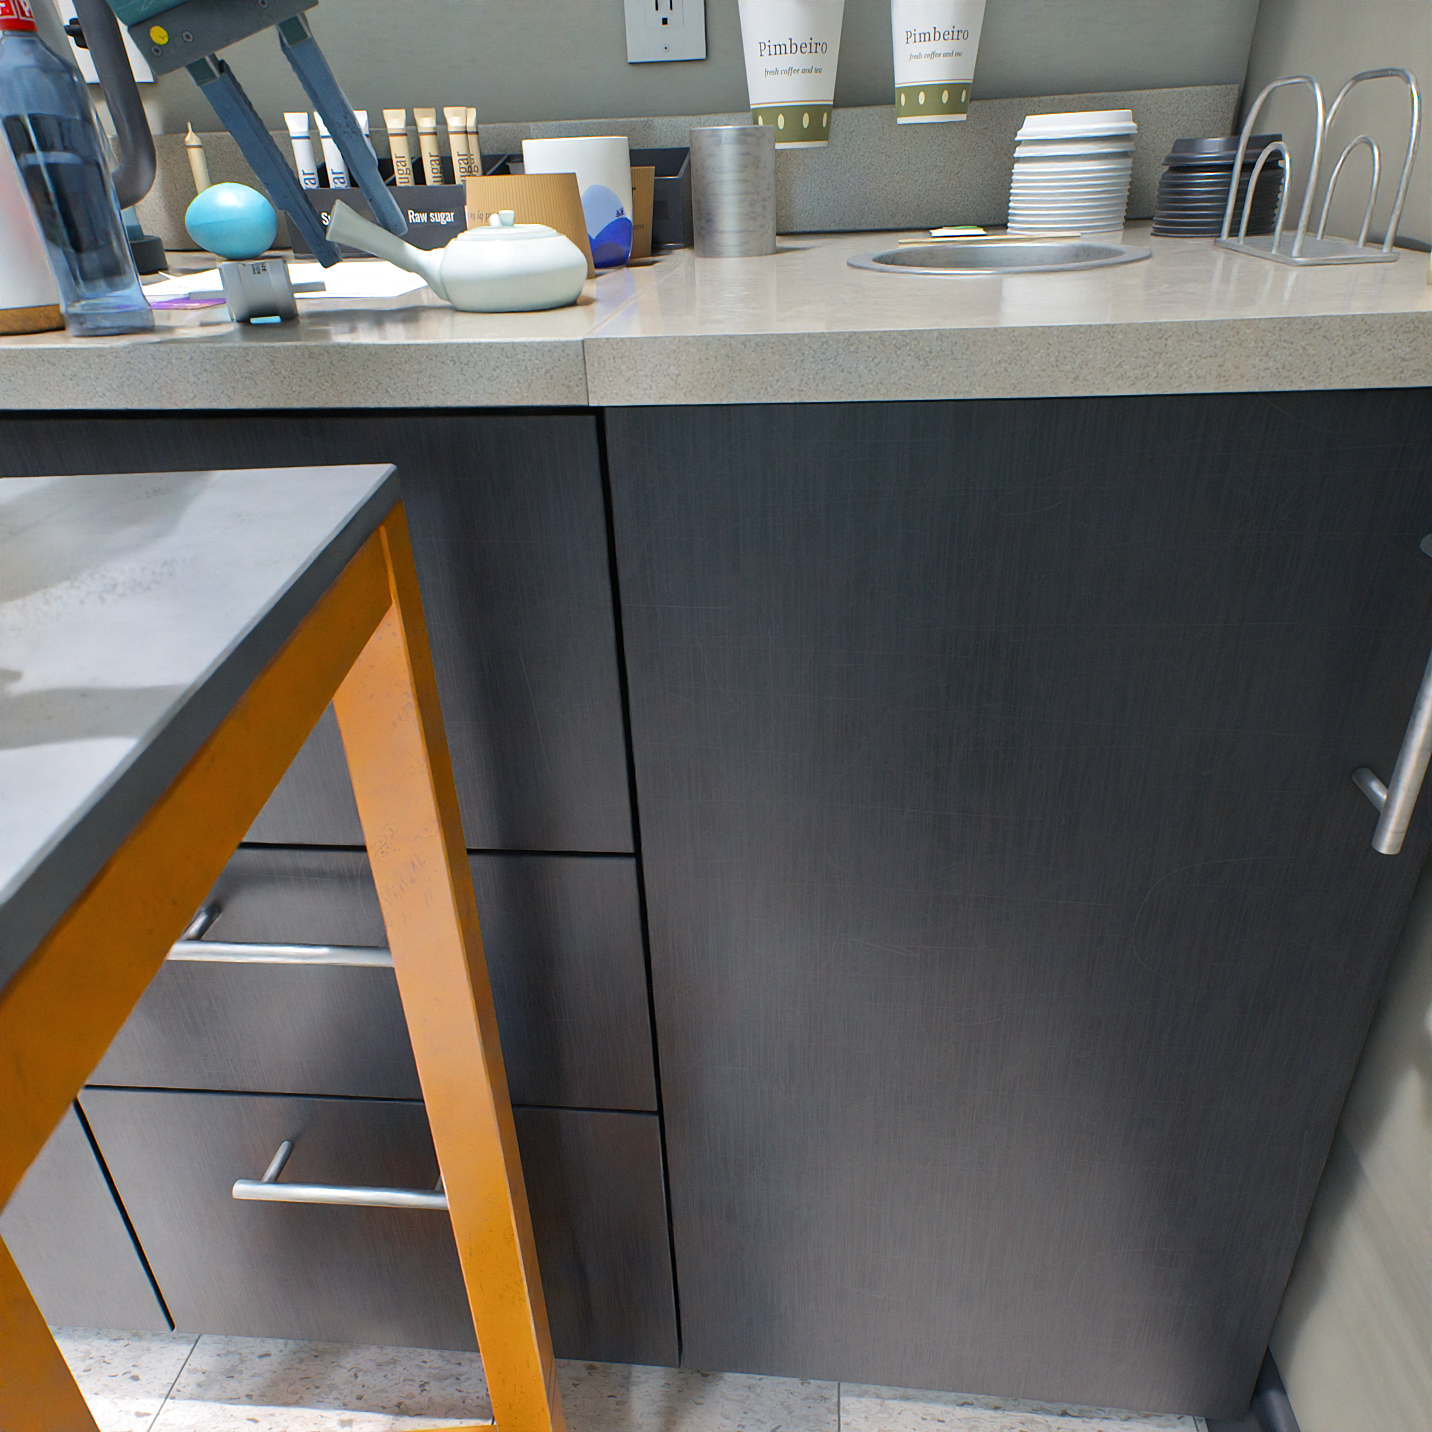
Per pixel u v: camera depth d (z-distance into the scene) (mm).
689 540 539
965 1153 726
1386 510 498
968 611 542
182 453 545
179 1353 1015
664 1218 791
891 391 475
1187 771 572
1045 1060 680
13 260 528
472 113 907
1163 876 605
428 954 555
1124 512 510
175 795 266
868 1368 850
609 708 590
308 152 904
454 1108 608
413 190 892
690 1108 734
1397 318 443
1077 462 501
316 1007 724
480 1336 706
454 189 888
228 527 395
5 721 260
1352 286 515
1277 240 630
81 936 224
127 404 515
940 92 844
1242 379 459
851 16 929
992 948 642
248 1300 891
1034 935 634
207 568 355
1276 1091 671
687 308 554
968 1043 680
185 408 513
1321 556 511
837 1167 746
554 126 974
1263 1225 728
